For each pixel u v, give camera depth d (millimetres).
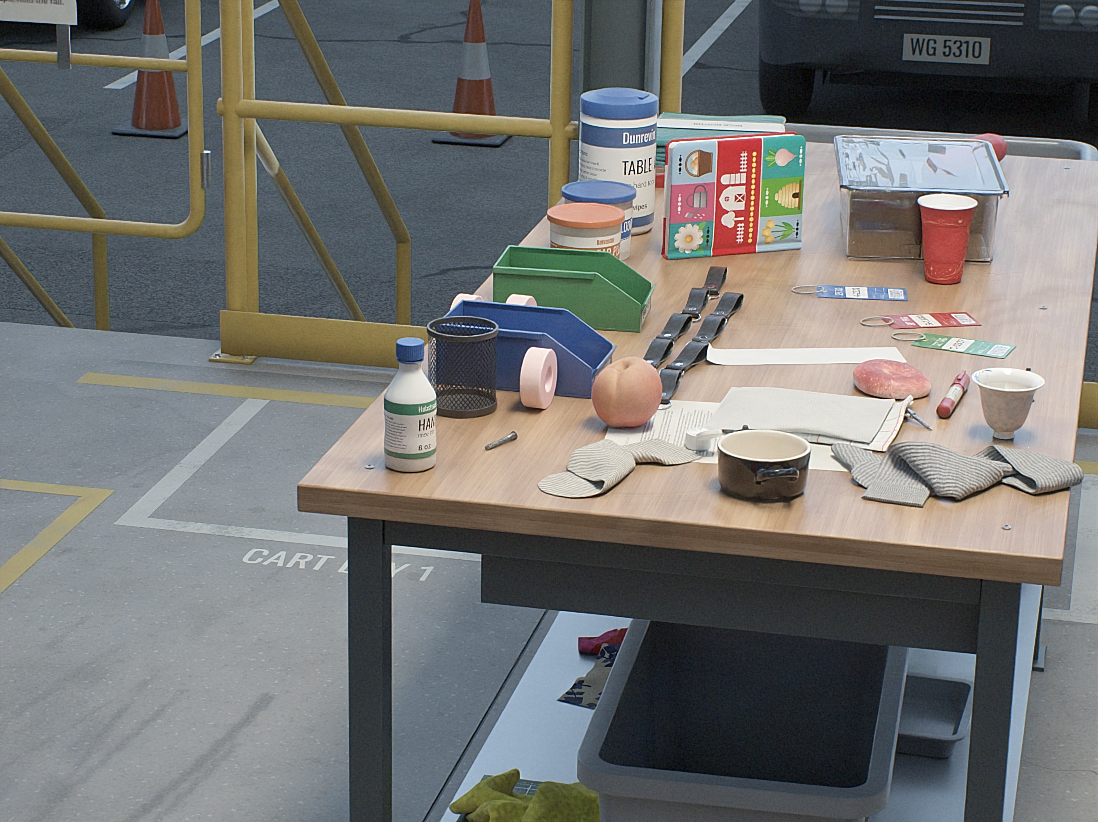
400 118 5779
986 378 2976
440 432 2953
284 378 5910
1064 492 2805
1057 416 3046
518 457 2878
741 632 3428
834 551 2676
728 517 2716
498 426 2976
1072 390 3140
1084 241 3803
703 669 3450
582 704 3735
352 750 2929
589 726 3116
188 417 5641
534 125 5718
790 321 3392
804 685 3430
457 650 4502
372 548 2846
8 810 3917
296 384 5870
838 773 3451
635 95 3744
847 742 3438
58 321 7420
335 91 6643
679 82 5624
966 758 3598
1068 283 3588
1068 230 3861
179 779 4023
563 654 3904
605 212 3533
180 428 5572
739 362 3219
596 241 3491
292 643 4517
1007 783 3528
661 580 2826
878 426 2966
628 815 3039
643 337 3313
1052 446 2946
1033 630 4022
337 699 4306
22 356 6028
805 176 4153
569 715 3704
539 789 3333
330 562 4871
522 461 2866
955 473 2780
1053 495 2796
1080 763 4133
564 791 3346
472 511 2751
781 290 3529
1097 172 4215
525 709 3720
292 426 5598
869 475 2818
